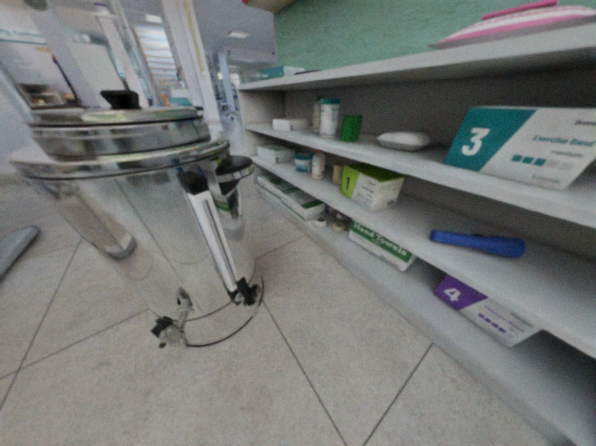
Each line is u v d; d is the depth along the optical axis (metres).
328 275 0.683
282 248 0.808
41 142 0.221
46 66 4.649
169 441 0.352
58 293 0.624
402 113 0.583
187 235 0.305
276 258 0.757
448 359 0.461
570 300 0.311
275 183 1.078
